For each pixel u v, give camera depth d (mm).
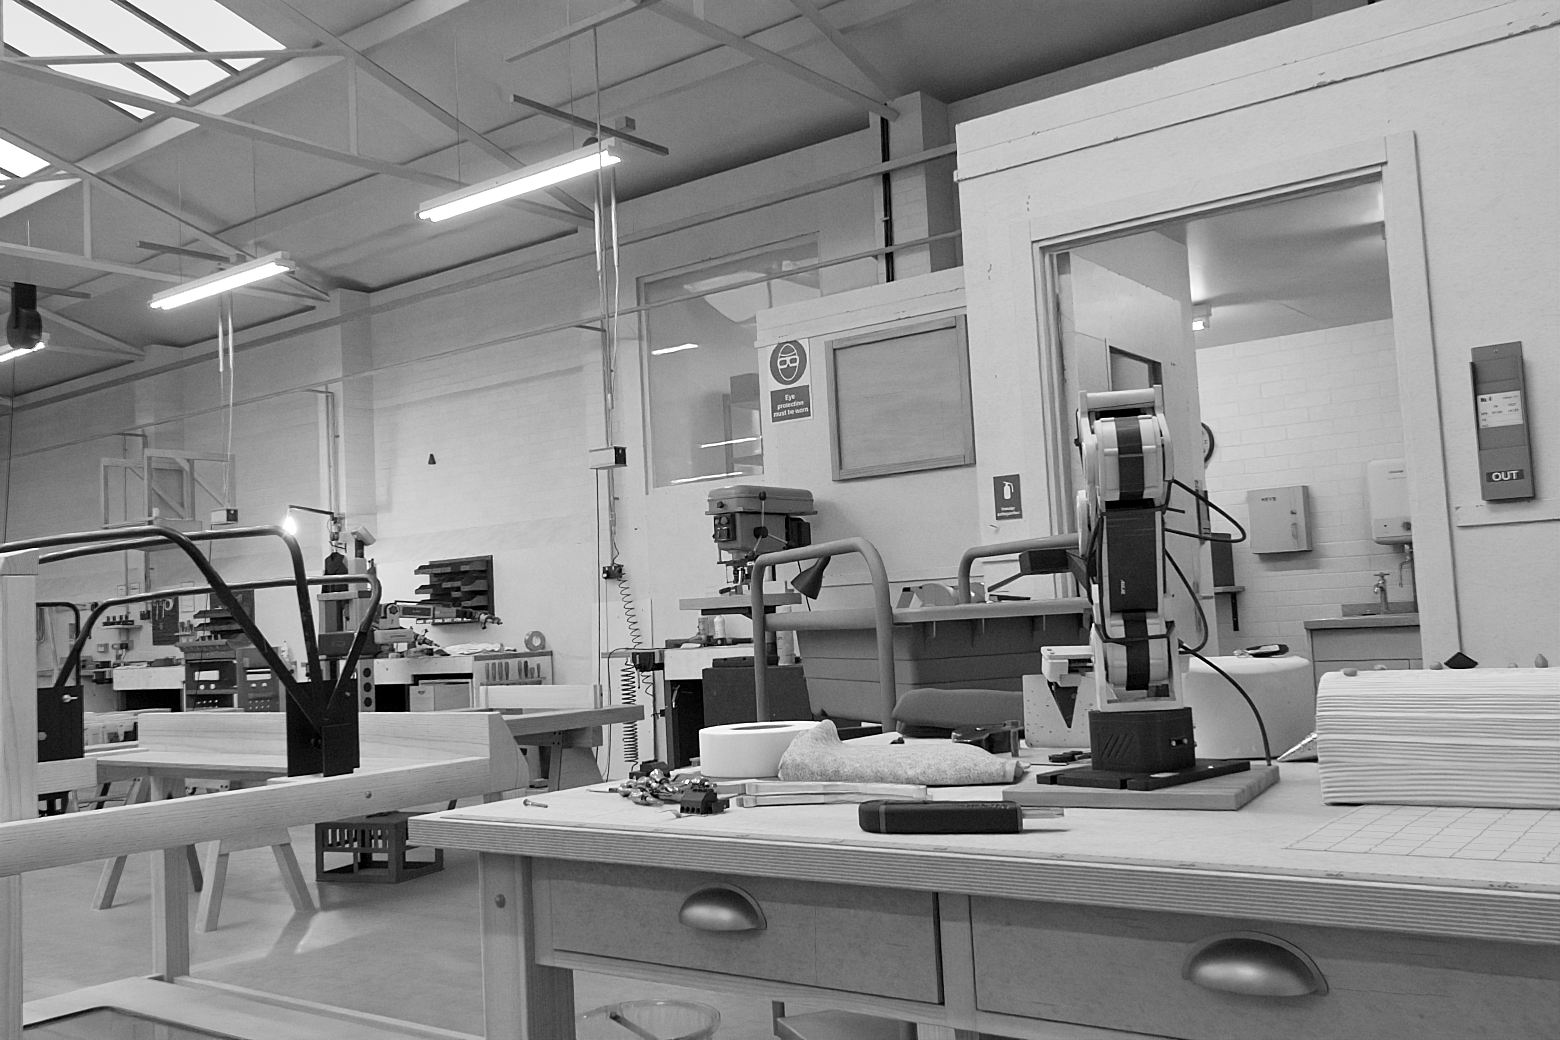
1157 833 1130
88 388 13346
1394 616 6048
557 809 1477
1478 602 3089
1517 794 1144
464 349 10078
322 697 2525
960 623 2468
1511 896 846
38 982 4449
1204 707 1607
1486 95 3109
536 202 10155
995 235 3844
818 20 7436
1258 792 1311
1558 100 3023
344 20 8359
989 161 3862
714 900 1272
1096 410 1365
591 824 1339
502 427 10830
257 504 12805
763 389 6141
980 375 3859
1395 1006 938
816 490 5952
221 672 10232
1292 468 6895
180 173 10420
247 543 12884
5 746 2057
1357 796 1214
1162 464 1310
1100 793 1281
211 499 13269
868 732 3021
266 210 10808
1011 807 1166
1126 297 4127
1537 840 1009
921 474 5639
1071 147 3703
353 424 11638
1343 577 6734
